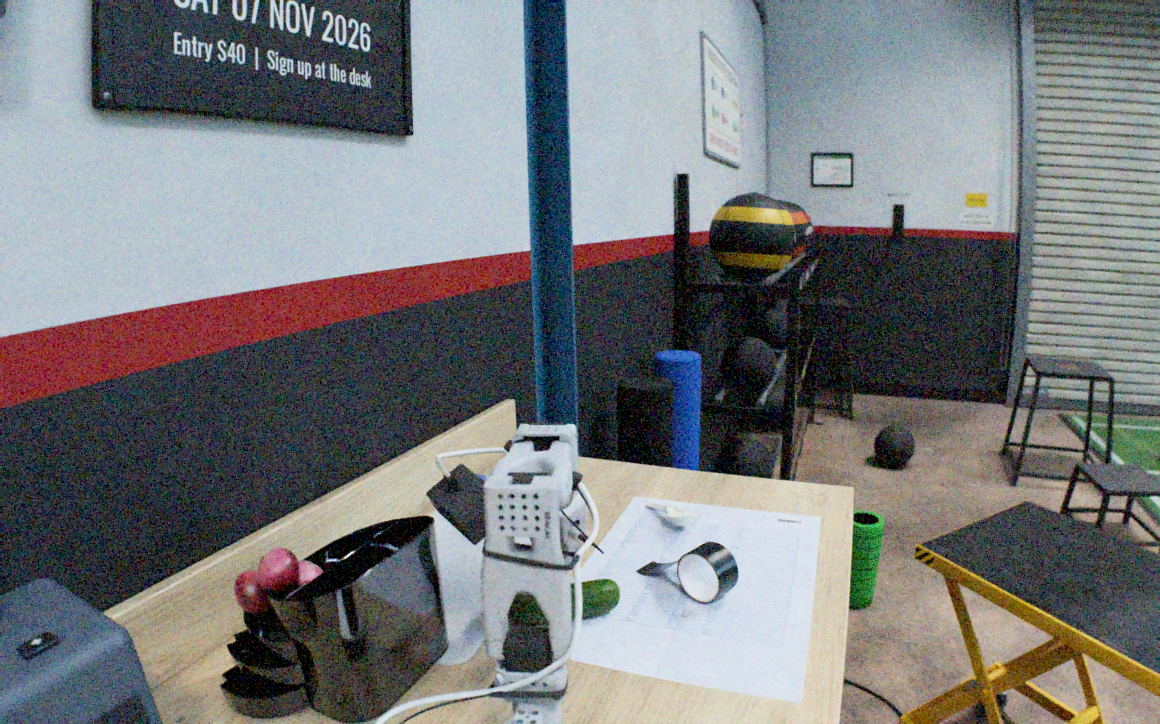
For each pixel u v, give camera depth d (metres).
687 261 2.363
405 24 0.882
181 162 0.595
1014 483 2.973
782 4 4.410
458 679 0.611
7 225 0.436
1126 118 3.552
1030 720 1.463
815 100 4.484
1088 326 3.966
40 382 0.475
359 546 0.680
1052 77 3.718
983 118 4.024
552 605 0.441
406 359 0.978
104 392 0.535
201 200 0.624
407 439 0.991
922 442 3.700
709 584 0.765
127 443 0.560
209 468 0.655
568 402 1.605
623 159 1.812
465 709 0.567
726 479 1.097
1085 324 3.966
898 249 4.475
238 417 0.691
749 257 2.384
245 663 0.568
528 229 1.317
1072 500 2.742
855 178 4.494
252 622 0.592
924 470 3.281
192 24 0.570
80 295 0.507
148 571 0.580
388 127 0.875
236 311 0.681
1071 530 1.295
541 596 0.441
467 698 0.434
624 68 1.781
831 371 4.863
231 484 0.684
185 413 0.624
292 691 0.539
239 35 0.628
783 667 0.609
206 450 0.651
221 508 0.671
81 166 0.494
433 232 1.020
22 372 0.458
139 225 0.558
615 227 1.783
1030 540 1.278
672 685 0.596
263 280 0.714
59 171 0.474
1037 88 3.777
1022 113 3.856
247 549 0.681
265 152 0.697
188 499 0.629
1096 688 1.520
